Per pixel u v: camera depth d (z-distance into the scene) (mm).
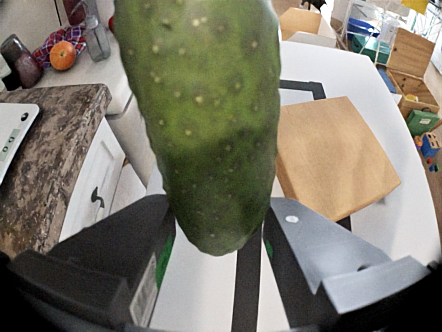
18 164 235
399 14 1590
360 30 2112
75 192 280
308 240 72
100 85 331
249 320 221
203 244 91
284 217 92
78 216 287
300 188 292
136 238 71
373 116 440
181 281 258
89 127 295
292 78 513
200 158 60
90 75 451
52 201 211
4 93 347
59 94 324
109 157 401
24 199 204
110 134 392
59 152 251
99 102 319
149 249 66
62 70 477
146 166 620
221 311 231
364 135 347
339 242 68
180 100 50
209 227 79
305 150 331
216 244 88
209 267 272
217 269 270
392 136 404
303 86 495
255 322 219
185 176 65
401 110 1270
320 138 344
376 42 1997
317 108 385
